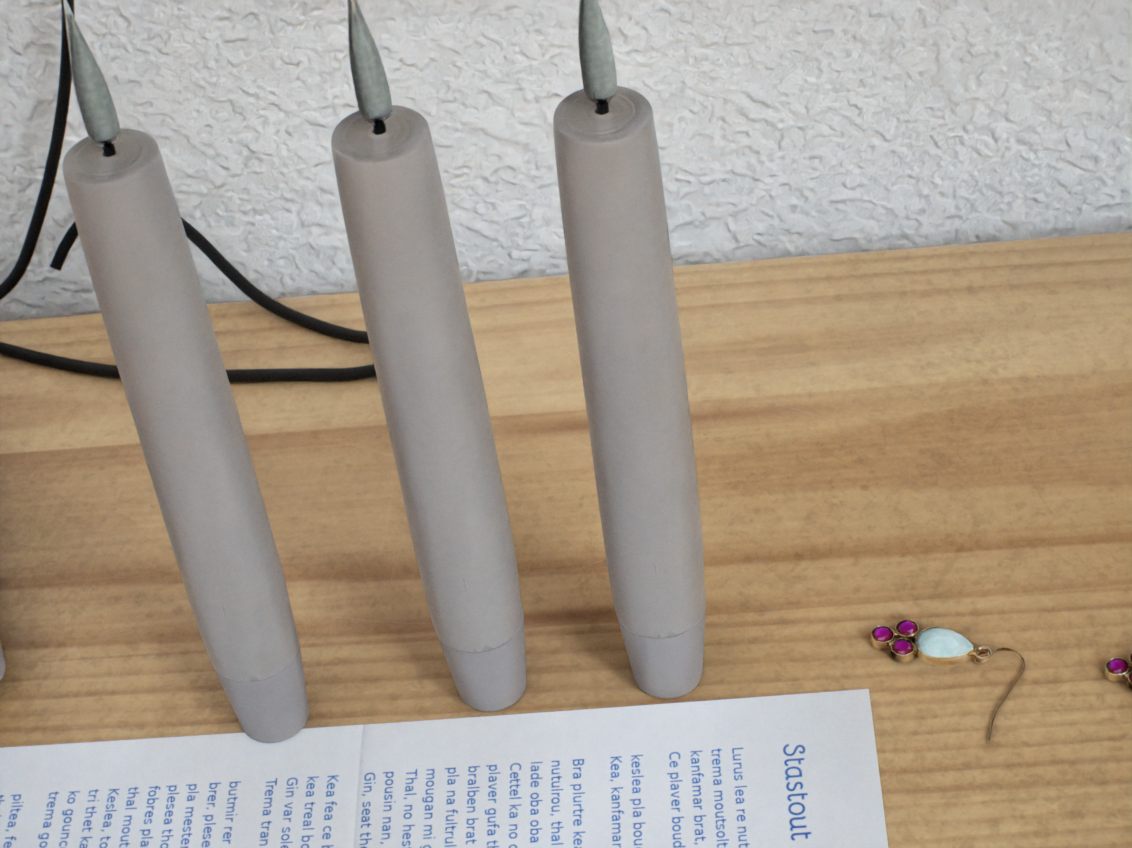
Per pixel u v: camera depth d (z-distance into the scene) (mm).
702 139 686
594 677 559
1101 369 621
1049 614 559
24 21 652
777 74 669
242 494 498
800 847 515
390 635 575
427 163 440
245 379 649
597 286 456
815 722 541
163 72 666
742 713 545
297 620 582
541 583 583
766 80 671
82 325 678
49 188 671
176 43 659
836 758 533
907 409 617
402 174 436
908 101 676
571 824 526
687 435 493
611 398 478
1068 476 593
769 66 667
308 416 638
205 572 507
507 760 542
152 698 567
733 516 594
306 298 676
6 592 599
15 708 569
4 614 593
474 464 493
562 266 721
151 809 541
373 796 538
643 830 523
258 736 550
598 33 422
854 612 566
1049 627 556
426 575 520
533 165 692
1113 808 515
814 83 671
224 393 482
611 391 476
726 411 623
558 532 596
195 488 490
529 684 559
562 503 604
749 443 613
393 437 490
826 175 696
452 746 547
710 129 683
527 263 720
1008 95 675
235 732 557
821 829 518
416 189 440
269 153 688
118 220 442
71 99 672
